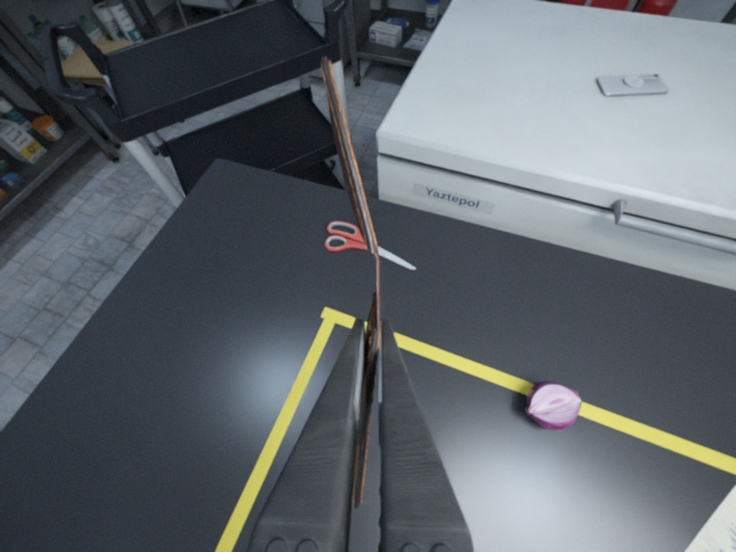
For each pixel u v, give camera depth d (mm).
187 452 557
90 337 663
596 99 761
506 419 552
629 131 709
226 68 1011
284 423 569
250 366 617
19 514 530
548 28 902
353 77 2212
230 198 810
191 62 1037
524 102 771
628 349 592
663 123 714
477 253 699
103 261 1718
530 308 637
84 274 1688
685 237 618
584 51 846
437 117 765
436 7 2041
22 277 1702
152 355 638
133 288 709
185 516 516
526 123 739
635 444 525
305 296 677
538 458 524
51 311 1601
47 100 2020
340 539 79
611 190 653
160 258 741
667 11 1715
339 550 77
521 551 473
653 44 843
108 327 671
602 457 519
